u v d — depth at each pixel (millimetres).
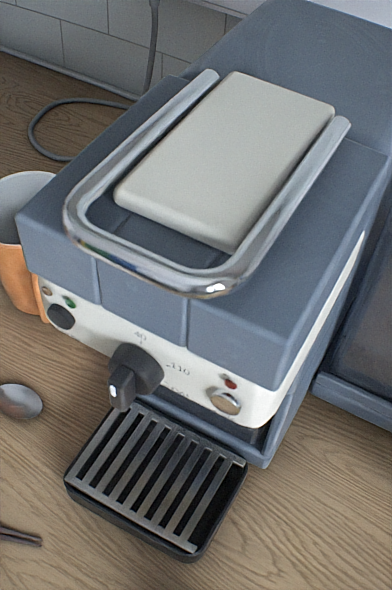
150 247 251
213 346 252
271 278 245
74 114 704
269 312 235
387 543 427
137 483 417
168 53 655
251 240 234
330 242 259
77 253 254
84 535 421
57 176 274
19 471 446
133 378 277
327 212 270
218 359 258
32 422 471
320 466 463
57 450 459
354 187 281
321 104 301
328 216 268
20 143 669
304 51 352
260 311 235
